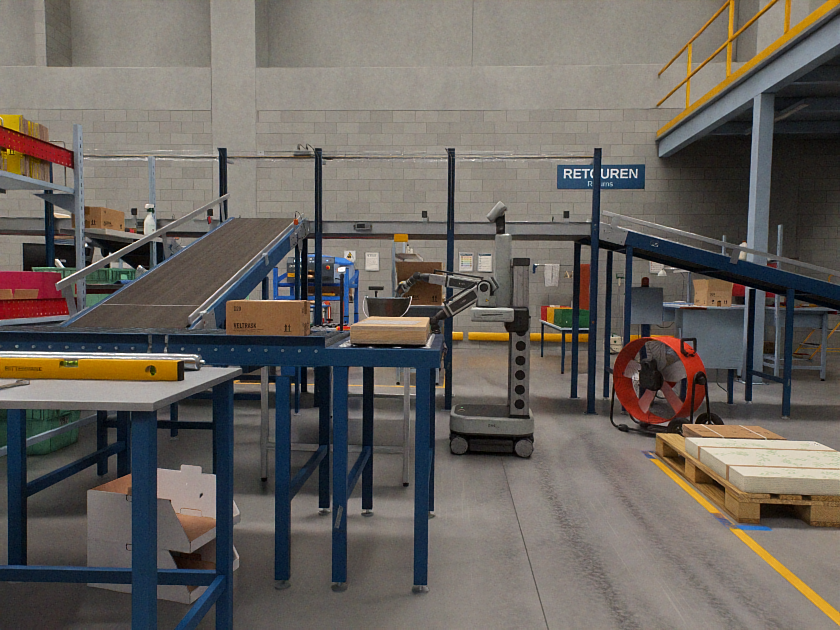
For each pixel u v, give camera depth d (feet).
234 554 8.005
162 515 7.151
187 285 12.185
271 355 7.426
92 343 7.538
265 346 7.425
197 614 5.465
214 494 8.059
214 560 8.100
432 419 9.686
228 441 6.064
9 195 37.181
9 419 7.547
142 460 4.482
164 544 7.159
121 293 11.762
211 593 5.775
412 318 9.150
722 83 26.561
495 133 35.454
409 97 35.621
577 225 17.771
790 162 34.664
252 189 36.375
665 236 35.218
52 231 18.445
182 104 36.356
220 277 12.652
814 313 25.052
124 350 7.521
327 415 9.775
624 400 16.044
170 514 7.117
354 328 7.458
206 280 12.473
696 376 14.403
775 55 22.272
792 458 10.844
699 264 18.688
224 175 18.091
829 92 26.433
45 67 36.688
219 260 13.802
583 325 26.007
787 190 34.744
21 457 7.576
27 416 13.067
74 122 36.755
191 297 11.531
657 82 34.838
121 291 11.870
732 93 25.913
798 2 34.247
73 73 36.615
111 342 7.525
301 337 7.396
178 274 12.854
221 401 6.047
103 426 11.436
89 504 7.460
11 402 4.444
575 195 35.378
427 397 7.258
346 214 36.145
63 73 36.647
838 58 22.595
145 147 36.599
